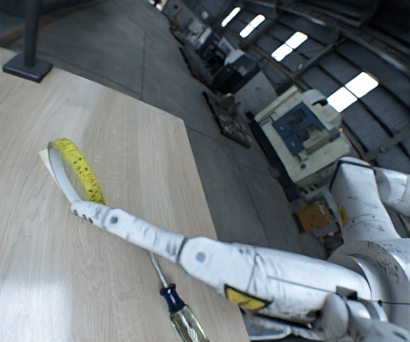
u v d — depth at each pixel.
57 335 0.067
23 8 0.728
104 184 0.180
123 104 0.285
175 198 0.258
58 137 0.158
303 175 3.818
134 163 0.234
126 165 0.221
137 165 0.237
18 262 0.076
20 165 0.110
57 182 0.135
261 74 5.127
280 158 4.411
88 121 0.205
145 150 0.267
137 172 0.230
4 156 0.100
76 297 0.095
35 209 0.107
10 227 0.083
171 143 0.334
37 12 0.101
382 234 0.123
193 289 0.183
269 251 0.055
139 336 0.108
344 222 0.187
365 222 0.150
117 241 0.155
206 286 0.199
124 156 0.226
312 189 5.885
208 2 12.956
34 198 0.110
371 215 0.152
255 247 0.058
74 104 0.197
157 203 0.227
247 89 5.648
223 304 0.197
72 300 0.091
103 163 0.193
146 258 0.167
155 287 0.153
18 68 0.130
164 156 0.295
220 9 13.764
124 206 0.185
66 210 0.130
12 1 0.618
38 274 0.083
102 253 0.136
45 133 0.145
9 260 0.071
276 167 4.488
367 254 0.063
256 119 5.085
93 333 0.085
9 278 0.065
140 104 0.327
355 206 0.183
